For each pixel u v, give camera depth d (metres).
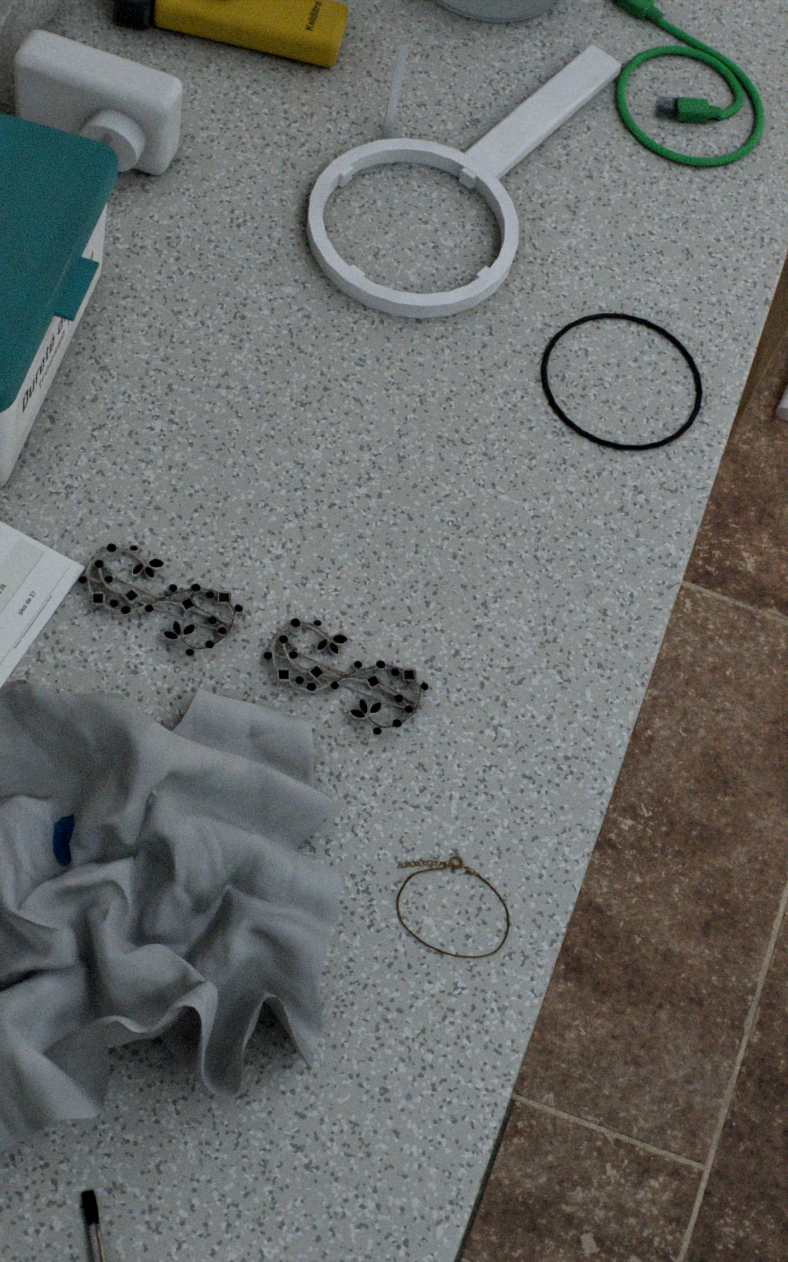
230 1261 0.904
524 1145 1.859
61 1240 0.897
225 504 1.087
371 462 1.112
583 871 1.018
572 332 1.173
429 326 1.160
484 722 1.048
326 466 1.107
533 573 1.094
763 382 2.306
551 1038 1.911
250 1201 0.918
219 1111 0.935
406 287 1.171
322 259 1.162
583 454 1.134
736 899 2.004
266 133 1.211
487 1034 0.971
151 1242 0.903
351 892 0.995
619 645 1.080
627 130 1.253
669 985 1.952
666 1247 1.832
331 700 1.042
